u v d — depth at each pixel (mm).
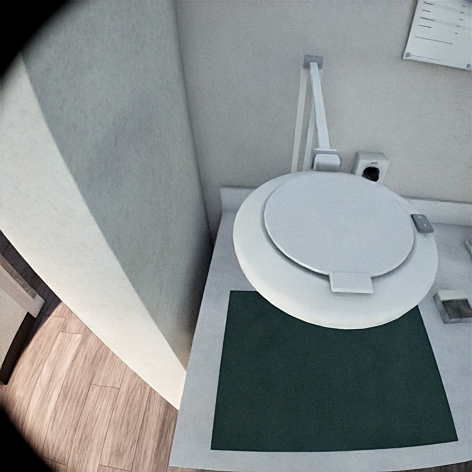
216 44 493
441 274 669
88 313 454
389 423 442
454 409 457
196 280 731
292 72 529
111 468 1012
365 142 635
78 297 414
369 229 234
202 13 453
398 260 212
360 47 489
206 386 476
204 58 512
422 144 631
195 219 692
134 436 1112
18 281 1319
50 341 1365
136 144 368
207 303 588
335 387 482
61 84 214
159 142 445
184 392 466
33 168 237
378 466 399
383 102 565
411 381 491
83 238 309
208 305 585
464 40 454
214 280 628
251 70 528
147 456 1064
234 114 596
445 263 693
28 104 191
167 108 465
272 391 473
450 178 696
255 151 661
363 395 473
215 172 708
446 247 732
